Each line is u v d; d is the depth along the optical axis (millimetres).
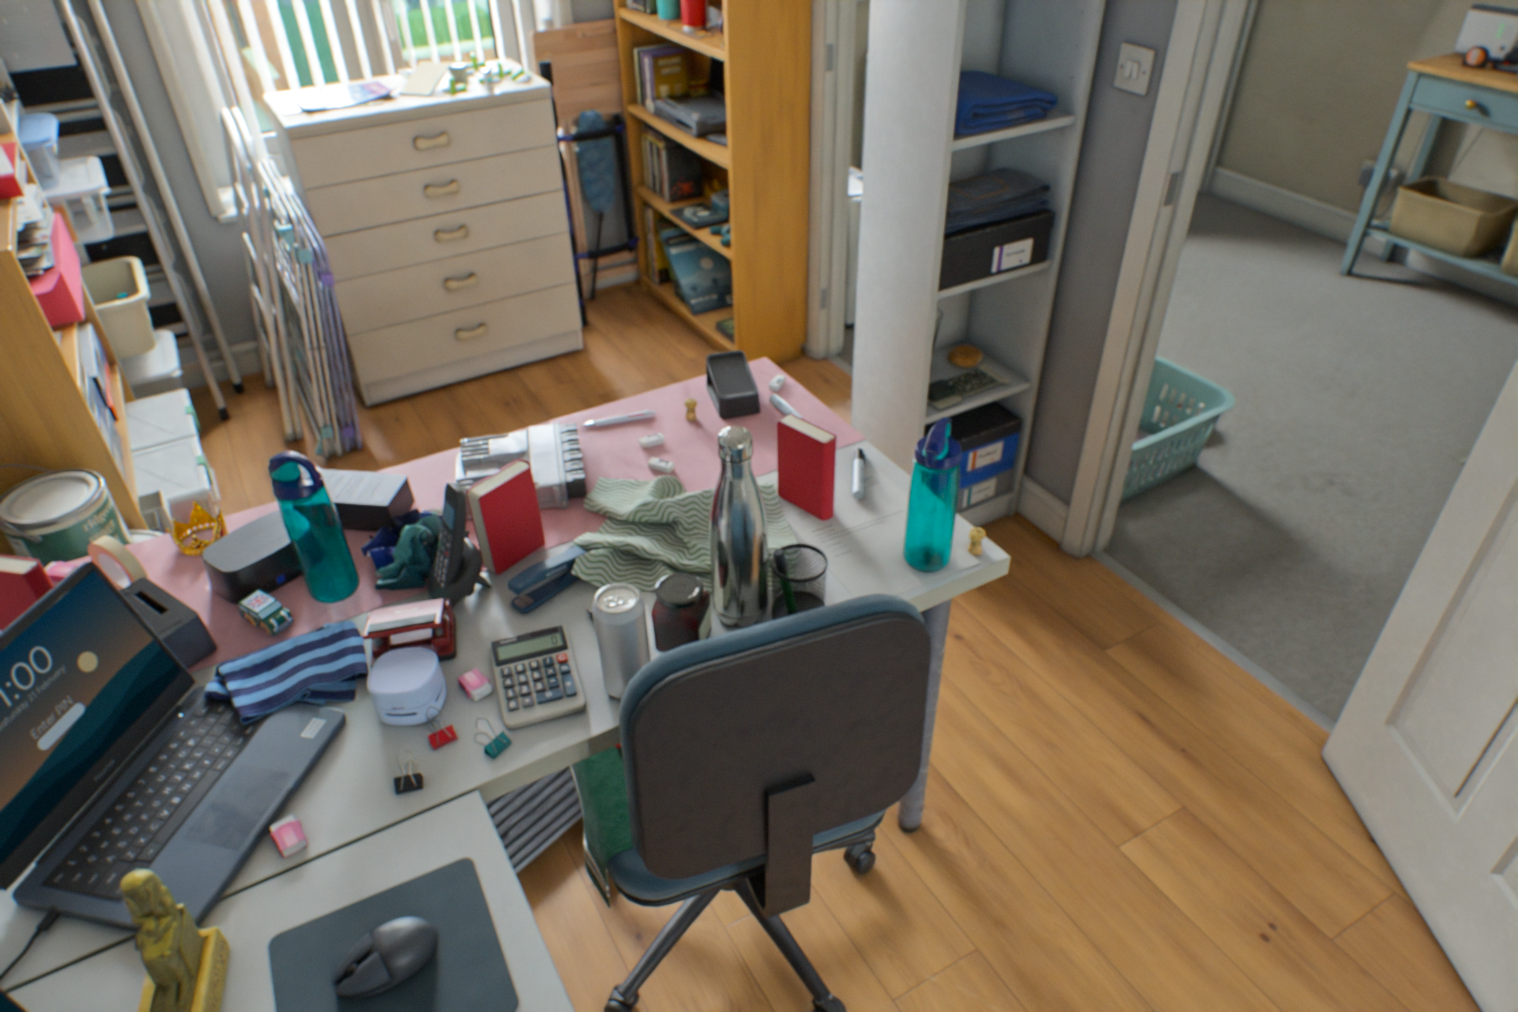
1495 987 1682
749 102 2984
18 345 1848
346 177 2942
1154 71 2026
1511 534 1606
